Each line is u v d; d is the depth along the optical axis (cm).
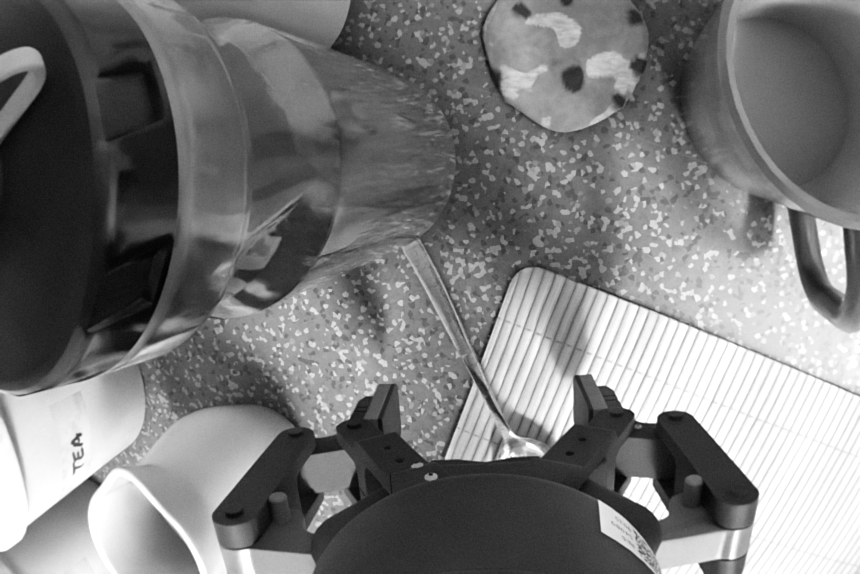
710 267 23.0
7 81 6.8
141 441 32.5
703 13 21.0
